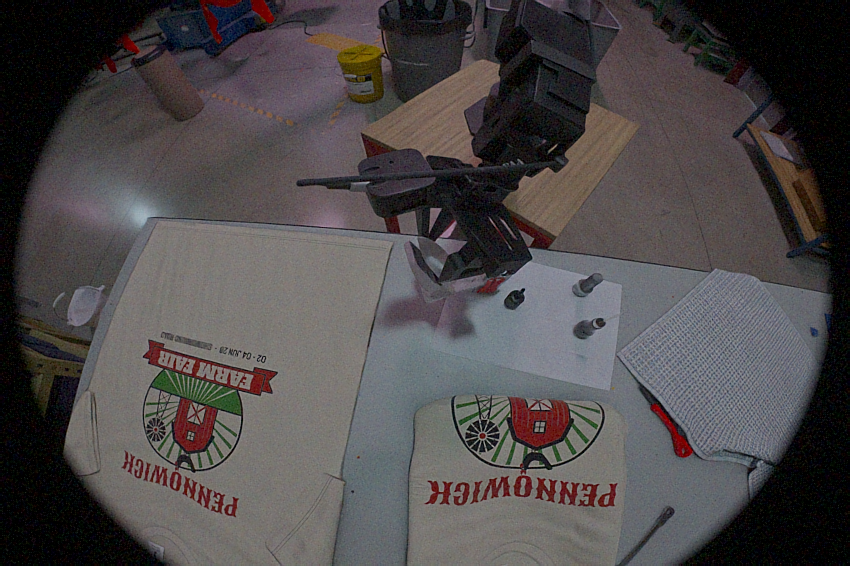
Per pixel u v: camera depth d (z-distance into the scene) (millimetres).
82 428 404
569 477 348
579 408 380
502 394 447
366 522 375
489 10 1563
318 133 1933
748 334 458
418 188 197
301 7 3059
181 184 1816
